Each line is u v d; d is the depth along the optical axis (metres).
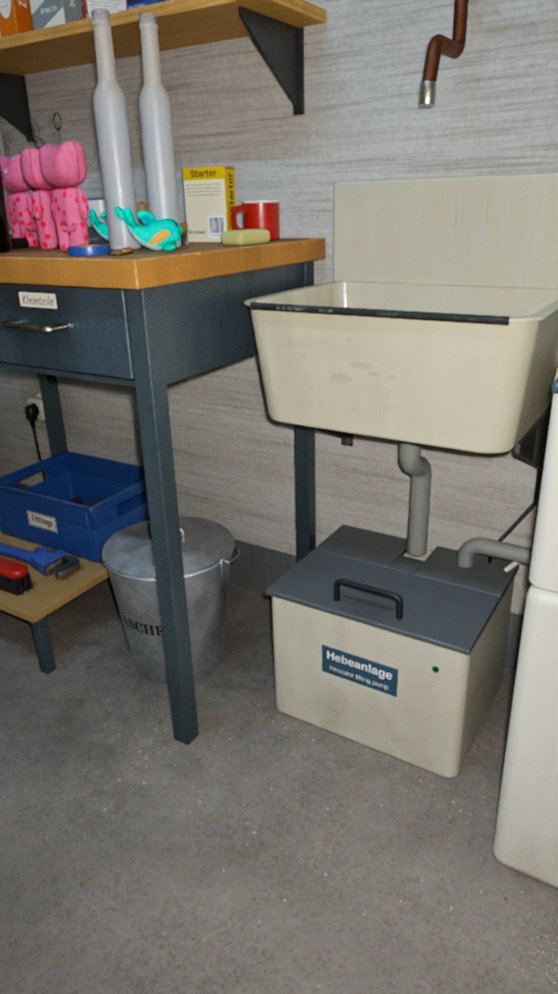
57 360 1.117
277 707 1.379
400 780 1.210
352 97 1.247
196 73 1.391
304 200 1.364
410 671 1.168
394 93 1.208
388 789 1.193
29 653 1.586
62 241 1.142
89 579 1.575
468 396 0.970
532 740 0.935
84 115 1.571
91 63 1.513
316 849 1.086
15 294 1.115
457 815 1.138
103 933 0.969
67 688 1.467
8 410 2.100
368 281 1.332
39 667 1.537
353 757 1.263
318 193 1.344
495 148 1.154
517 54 1.092
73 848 1.099
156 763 1.262
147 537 1.451
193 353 1.106
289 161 1.352
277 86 1.313
